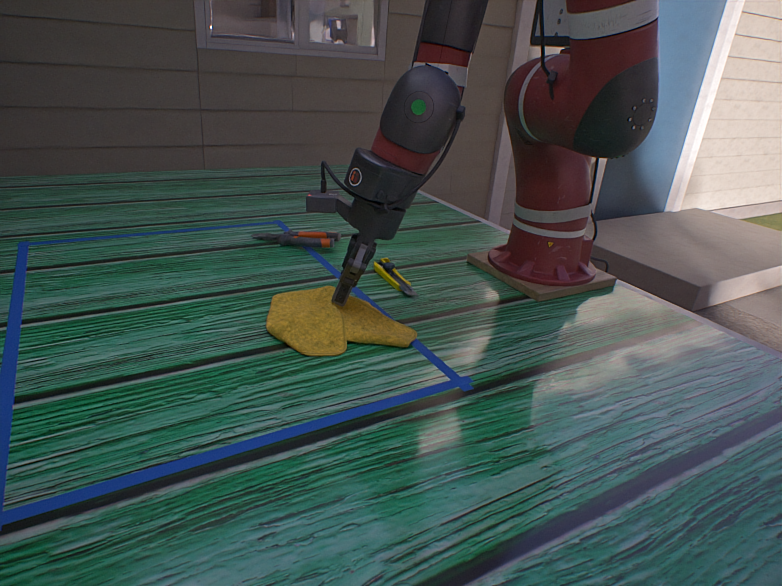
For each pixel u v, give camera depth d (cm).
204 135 231.6
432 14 75.3
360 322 79.0
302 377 67.3
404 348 75.7
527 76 82.7
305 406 61.9
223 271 96.0
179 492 48.9
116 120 212.7
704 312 293.6
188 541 44.2
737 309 300.9
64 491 48.0
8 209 118.8
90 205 125.9
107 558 42.3
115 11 198.4
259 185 155.3
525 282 97.2
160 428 56.6
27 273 89.2
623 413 65.3
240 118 236.8
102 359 67.6
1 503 46.3
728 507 52.2
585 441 59.8
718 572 45.3
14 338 70.6
